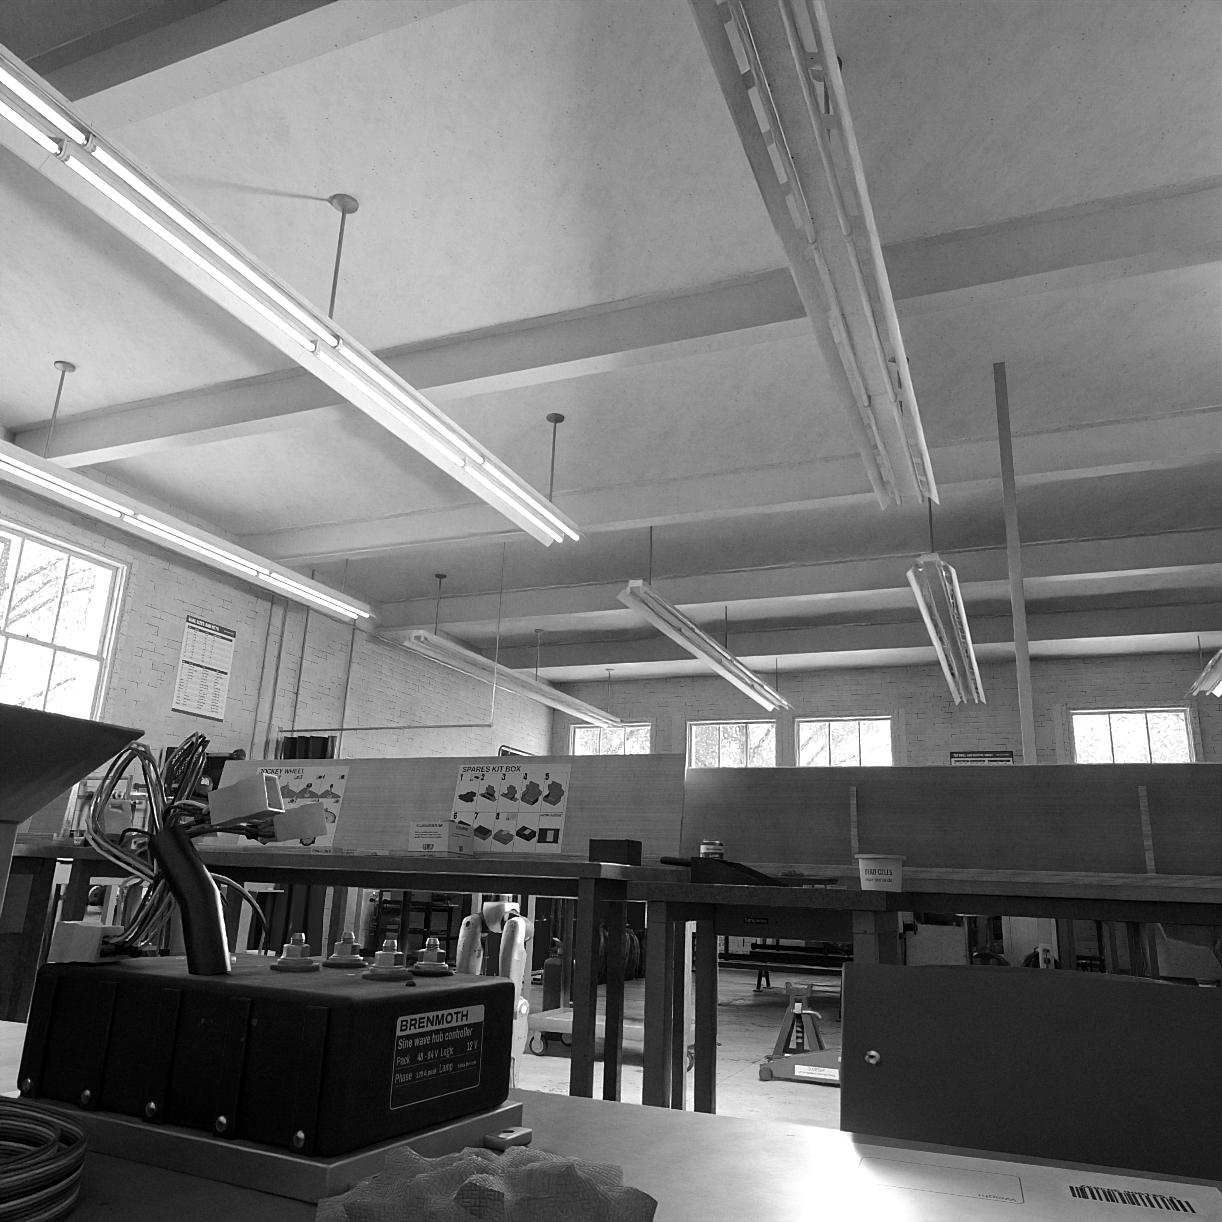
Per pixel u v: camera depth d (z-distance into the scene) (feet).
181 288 16.329
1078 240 13.596
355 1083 1.085
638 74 11.665
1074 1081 1.711
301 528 27.276
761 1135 1.395
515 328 17.030
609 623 35.918
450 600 33.363
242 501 25.579
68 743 1.704
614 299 16.142
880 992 1.910
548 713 45.989
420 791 10.969
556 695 37.333
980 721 38.983
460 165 13.265
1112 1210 1.108
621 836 9.818
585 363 16.234
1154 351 17.004
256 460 23.005
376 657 33.883
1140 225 13.313
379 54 11.532
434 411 15.238
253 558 23.128
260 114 12.518
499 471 17.578
